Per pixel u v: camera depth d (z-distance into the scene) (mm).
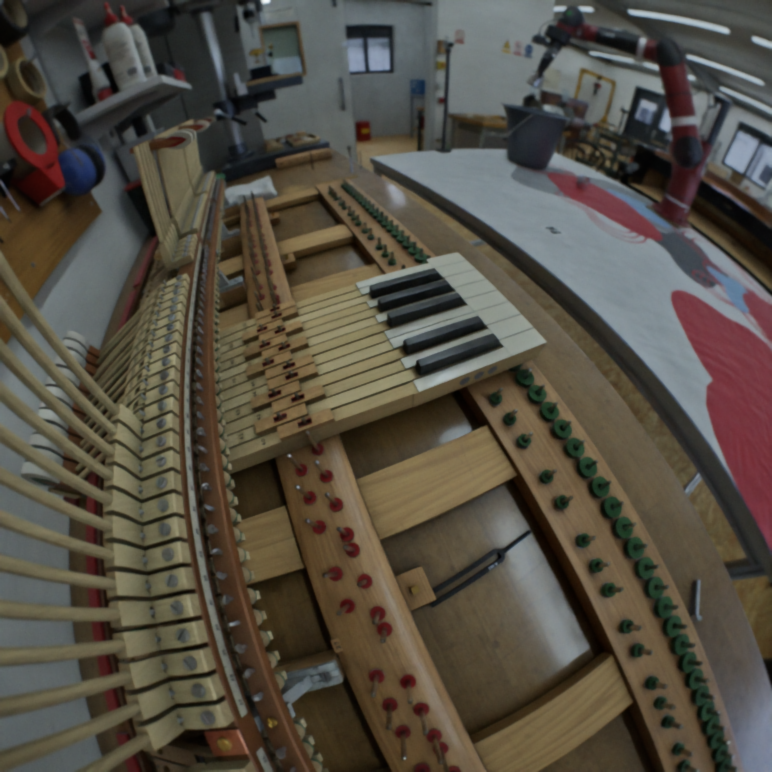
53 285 313
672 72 387
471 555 242
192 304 249
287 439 247
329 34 1518
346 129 2383
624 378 1396
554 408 283
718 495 332
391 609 194
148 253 383
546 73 4692
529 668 180
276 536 240
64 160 258
